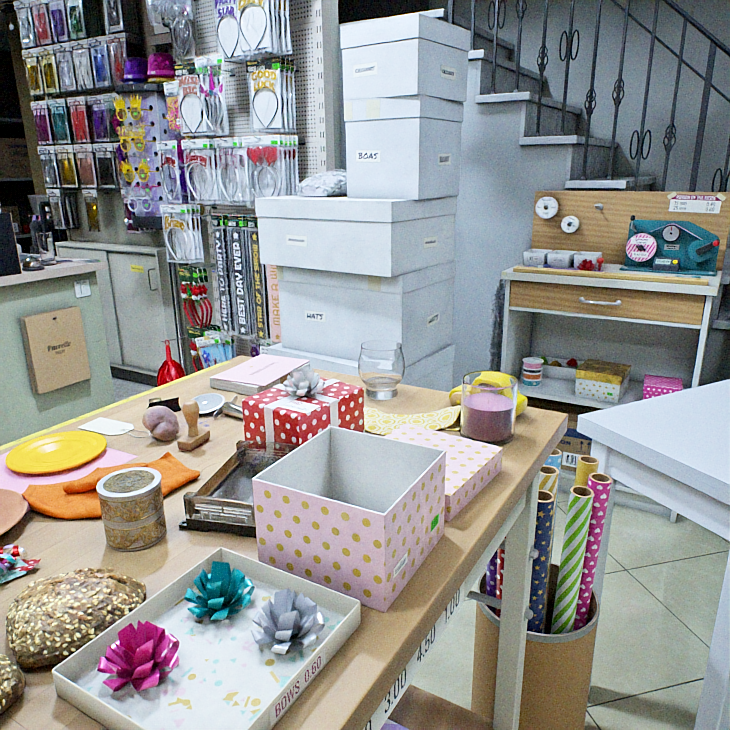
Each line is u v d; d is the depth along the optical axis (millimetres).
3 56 6402
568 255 2412
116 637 517
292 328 2145
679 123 3101
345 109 1863
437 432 854
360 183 1908
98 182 3599
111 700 466
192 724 445
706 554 2130
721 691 1169
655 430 1299
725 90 2969
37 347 2560
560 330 2704
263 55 2273
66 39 3372
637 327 2538
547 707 1244
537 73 3221
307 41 2225
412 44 1689
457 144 1979
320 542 571
